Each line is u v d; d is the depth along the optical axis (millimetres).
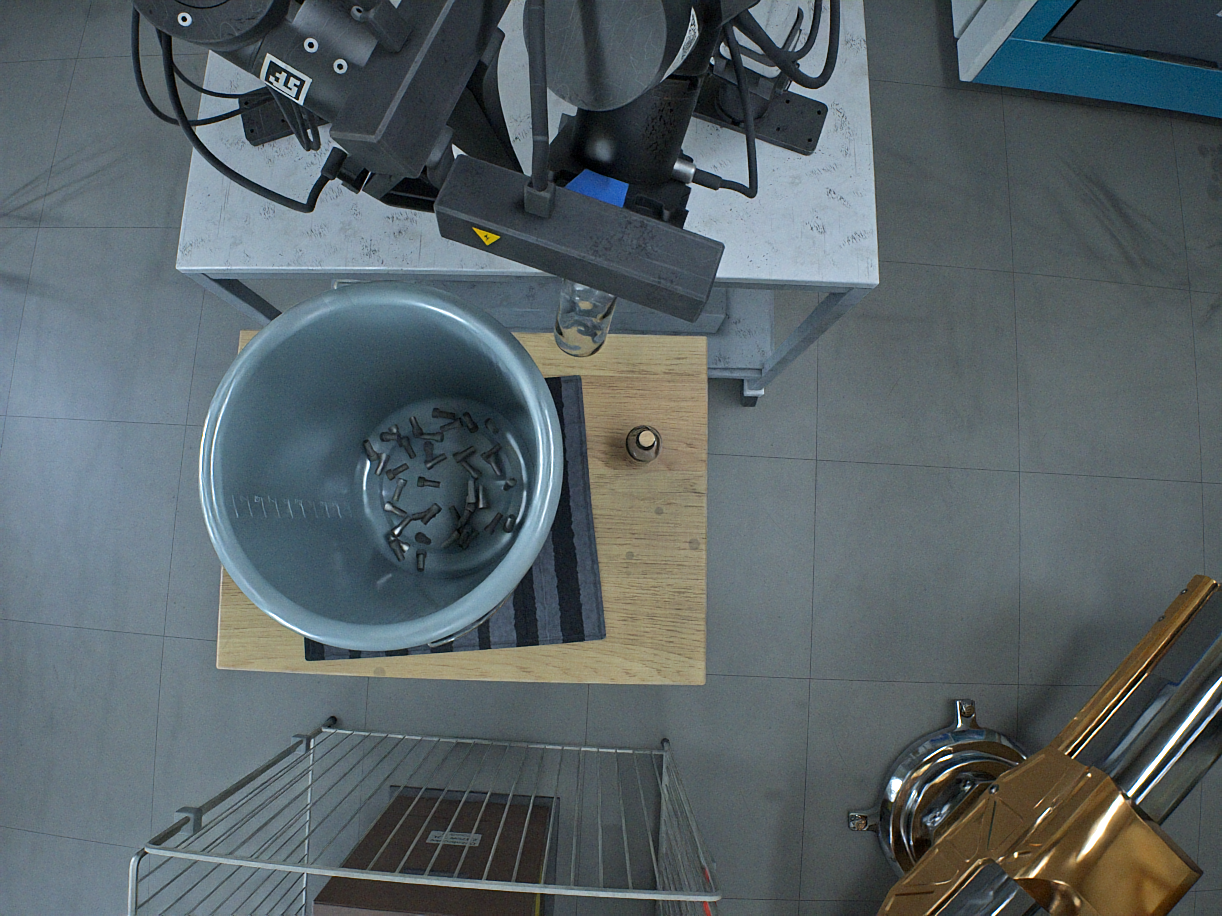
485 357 602
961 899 1096
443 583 737
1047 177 1557
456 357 659
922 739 1383
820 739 1412
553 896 1363
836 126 832
